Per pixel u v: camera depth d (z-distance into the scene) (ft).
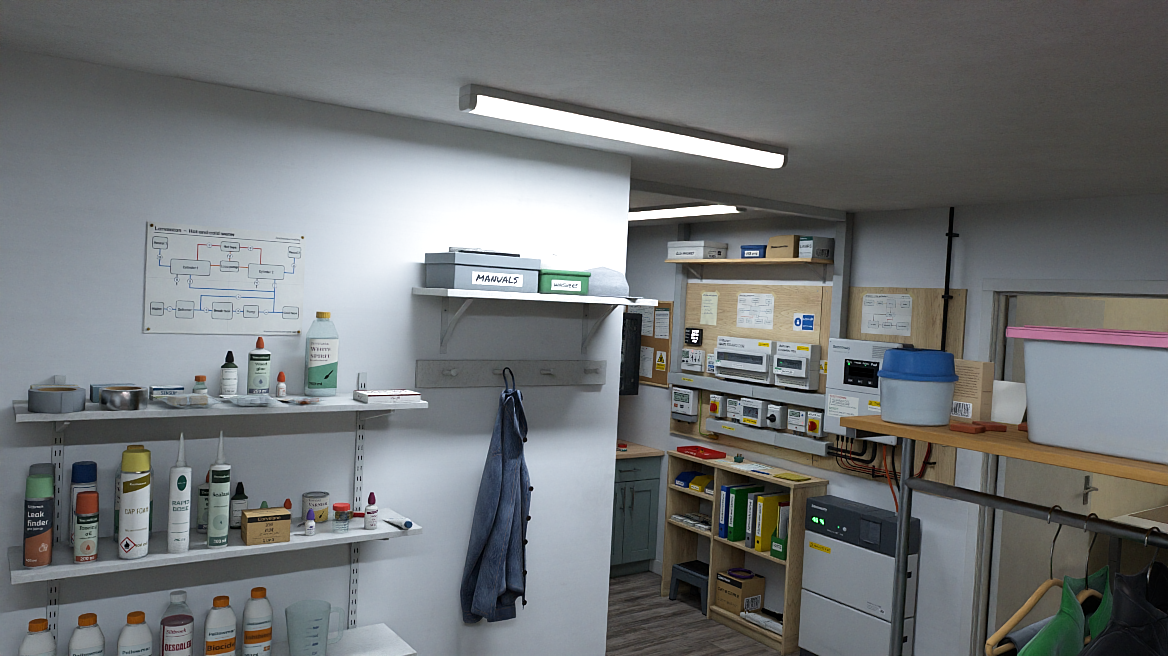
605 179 10.318
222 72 7.334
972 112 7.406
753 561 17.093
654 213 15.865
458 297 8.871
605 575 10.647
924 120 7.801
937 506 13.860
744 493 16.488
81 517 6.697
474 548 9.127
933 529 13.908
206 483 7.711
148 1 5.540
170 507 7.081
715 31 5.567
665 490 19.317
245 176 7.984
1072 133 8.027
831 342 14.883
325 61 6.803
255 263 8.068
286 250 8.223
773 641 15.510
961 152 9.224
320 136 8.357
